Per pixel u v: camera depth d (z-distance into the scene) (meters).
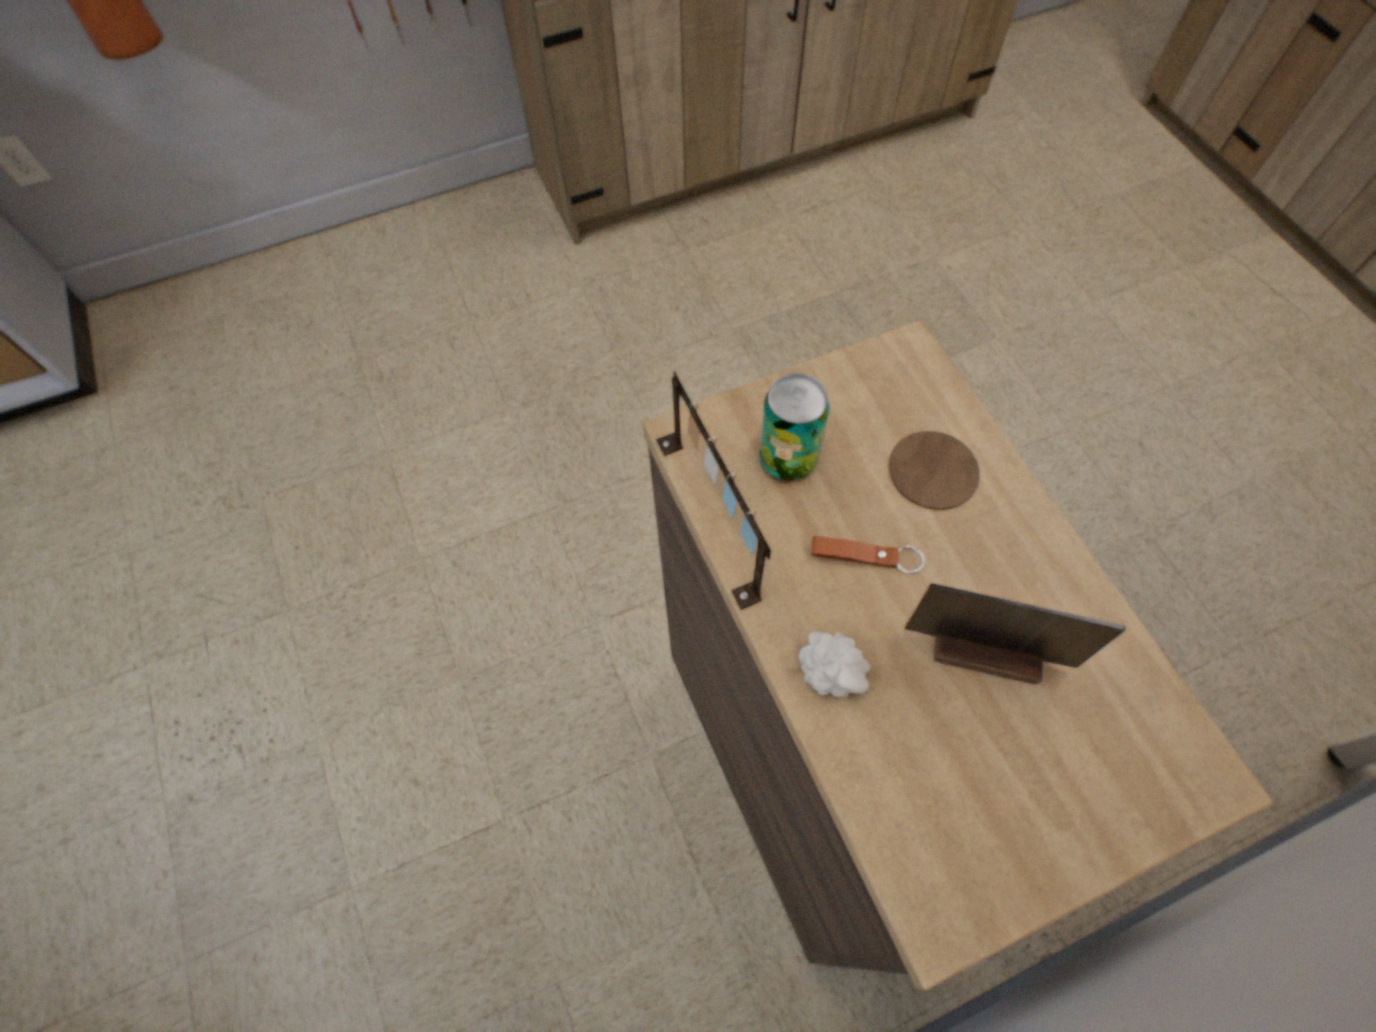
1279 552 1.859
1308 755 1.655
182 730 1.700
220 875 1.573
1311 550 1.861
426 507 1.933
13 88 1.789
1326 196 2.136
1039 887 0.728
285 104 2.035
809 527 0.892
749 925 1.526
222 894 1.558
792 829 1.036
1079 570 0.866
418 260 2.289
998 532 0.887
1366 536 1.875
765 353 2.128
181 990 1.487
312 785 1.647
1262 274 2.237
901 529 0.890
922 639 0.833
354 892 1.557
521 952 1.509
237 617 1.813
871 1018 1.456
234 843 1.599
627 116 2.008
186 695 1.734
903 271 2.252
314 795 1.639
